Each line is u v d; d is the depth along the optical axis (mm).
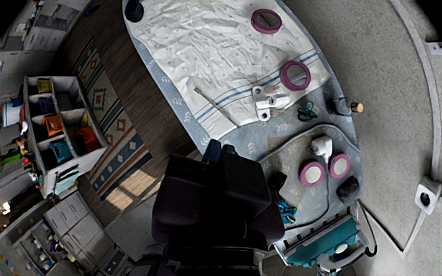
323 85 248
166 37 248
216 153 139
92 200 1827
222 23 224
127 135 1332
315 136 291
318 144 265
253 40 236
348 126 268
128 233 467
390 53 96
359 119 349
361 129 361
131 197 1618
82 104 1125
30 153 533
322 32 259
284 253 439
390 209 281
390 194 277
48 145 683
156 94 1167
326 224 387
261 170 97
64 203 1424
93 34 911
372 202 414
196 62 267
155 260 379
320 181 306
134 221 431
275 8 193
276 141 308
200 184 96
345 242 311
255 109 285
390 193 276
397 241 221
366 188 448
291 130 295
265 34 227
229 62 261
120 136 1346
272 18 195
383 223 333
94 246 1589
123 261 1602
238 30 229
